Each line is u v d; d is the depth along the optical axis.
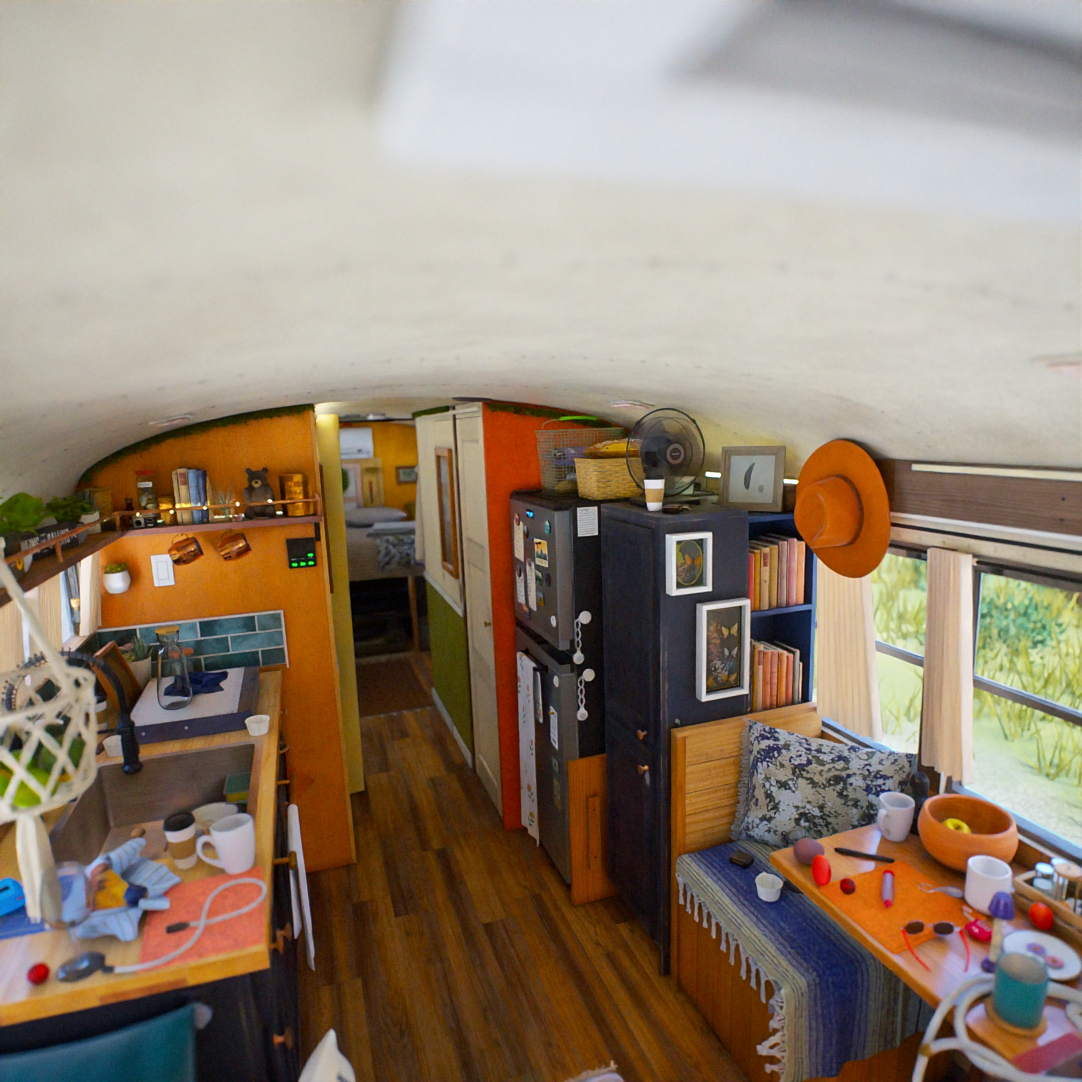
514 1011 2.206
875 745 2.141
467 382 2.052
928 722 1.846
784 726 2.266
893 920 1.489
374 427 6.853
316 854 2.967
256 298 0.593
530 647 2.888
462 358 1.353
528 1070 1.990
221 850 1.445
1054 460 1.469
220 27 0.197
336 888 2.855
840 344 1.107
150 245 0.395
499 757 3.212
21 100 0.217
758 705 2.288
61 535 1.815
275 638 2.770
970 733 1.747
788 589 2.261
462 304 0.752
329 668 2.867
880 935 1.447
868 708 2.081
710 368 1.499
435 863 3.007
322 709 2.883
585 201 0.418
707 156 0.272
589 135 0.249
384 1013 2.212
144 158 0.278
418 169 0.338
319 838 2.960
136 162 0.281
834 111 0.242
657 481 2.166
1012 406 1.341
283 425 2.672
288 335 0.834
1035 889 1.474
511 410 2.923
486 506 3.016
